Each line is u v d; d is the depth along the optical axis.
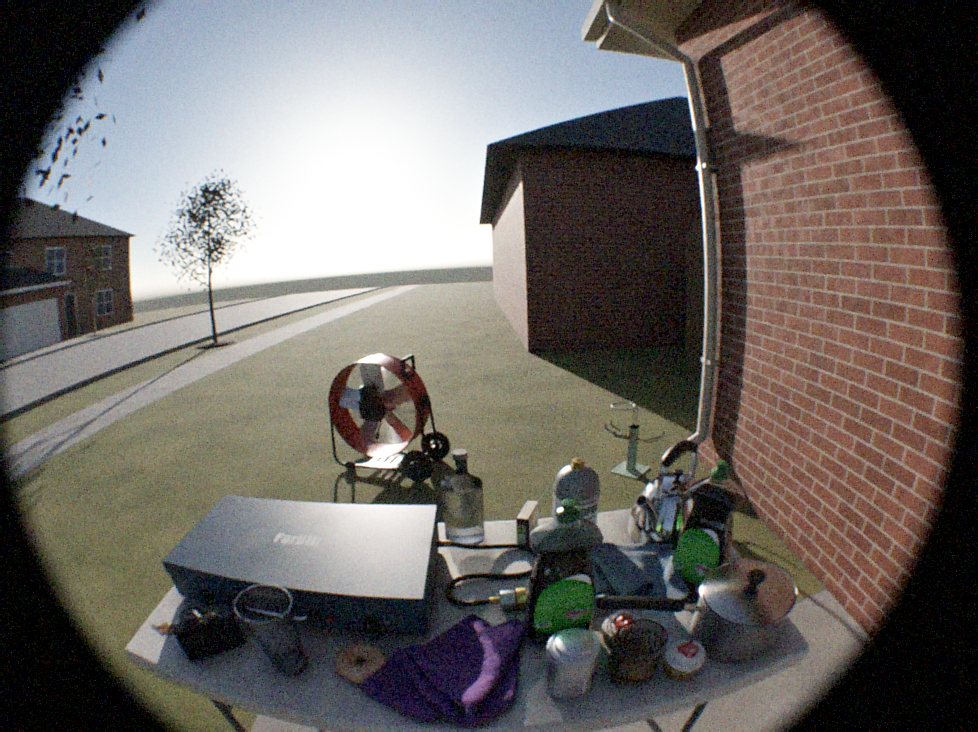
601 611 0.667
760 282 1.954
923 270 0.815
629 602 0.561
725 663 0.482
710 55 1.916
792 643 0.465
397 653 0.578
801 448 1.615
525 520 0.900
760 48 1.425
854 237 1.181
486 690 0.486
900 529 0.867
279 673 0.517
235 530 0.780
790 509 1.646
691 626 0.581
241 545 0.729
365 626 0.614
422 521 0.860
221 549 0.705
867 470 1.130
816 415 1.514
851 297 1.252
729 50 1.703
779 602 0.477
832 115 1.111
